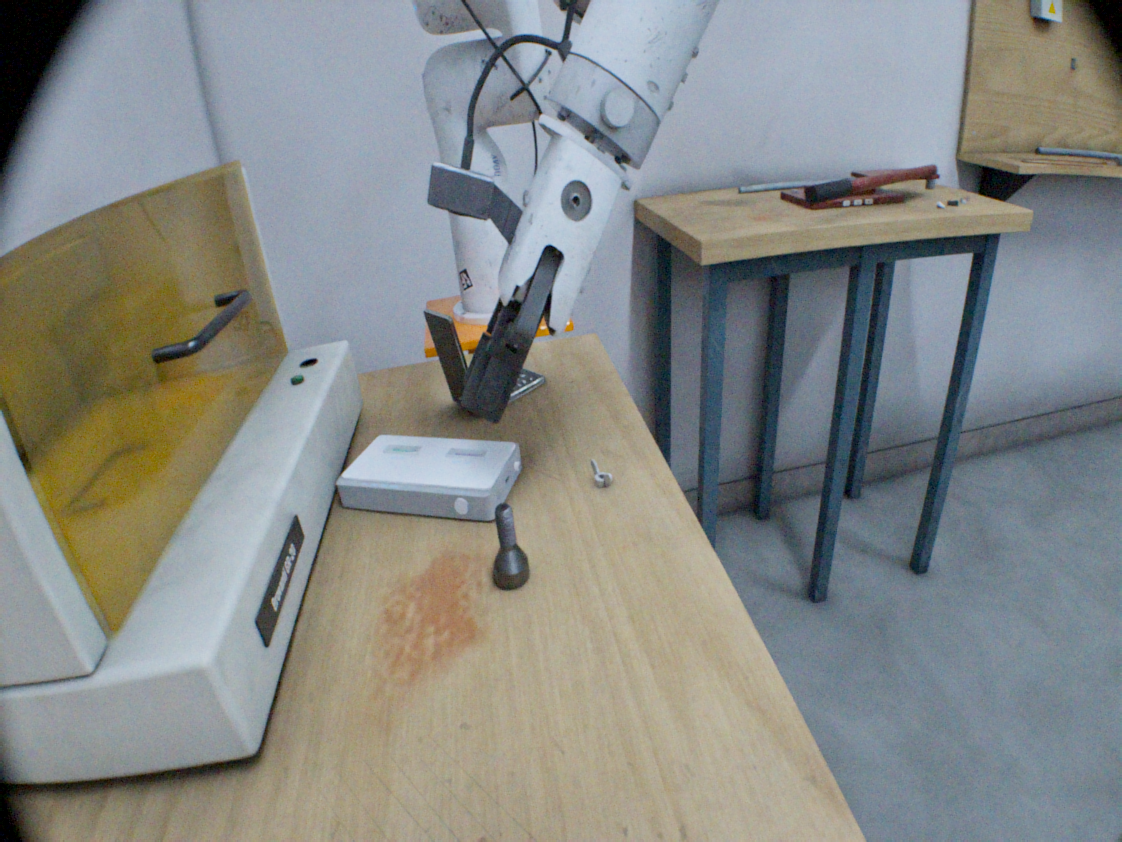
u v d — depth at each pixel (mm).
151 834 248
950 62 1464
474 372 406
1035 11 1387
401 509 442
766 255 1092
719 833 238
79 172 733
